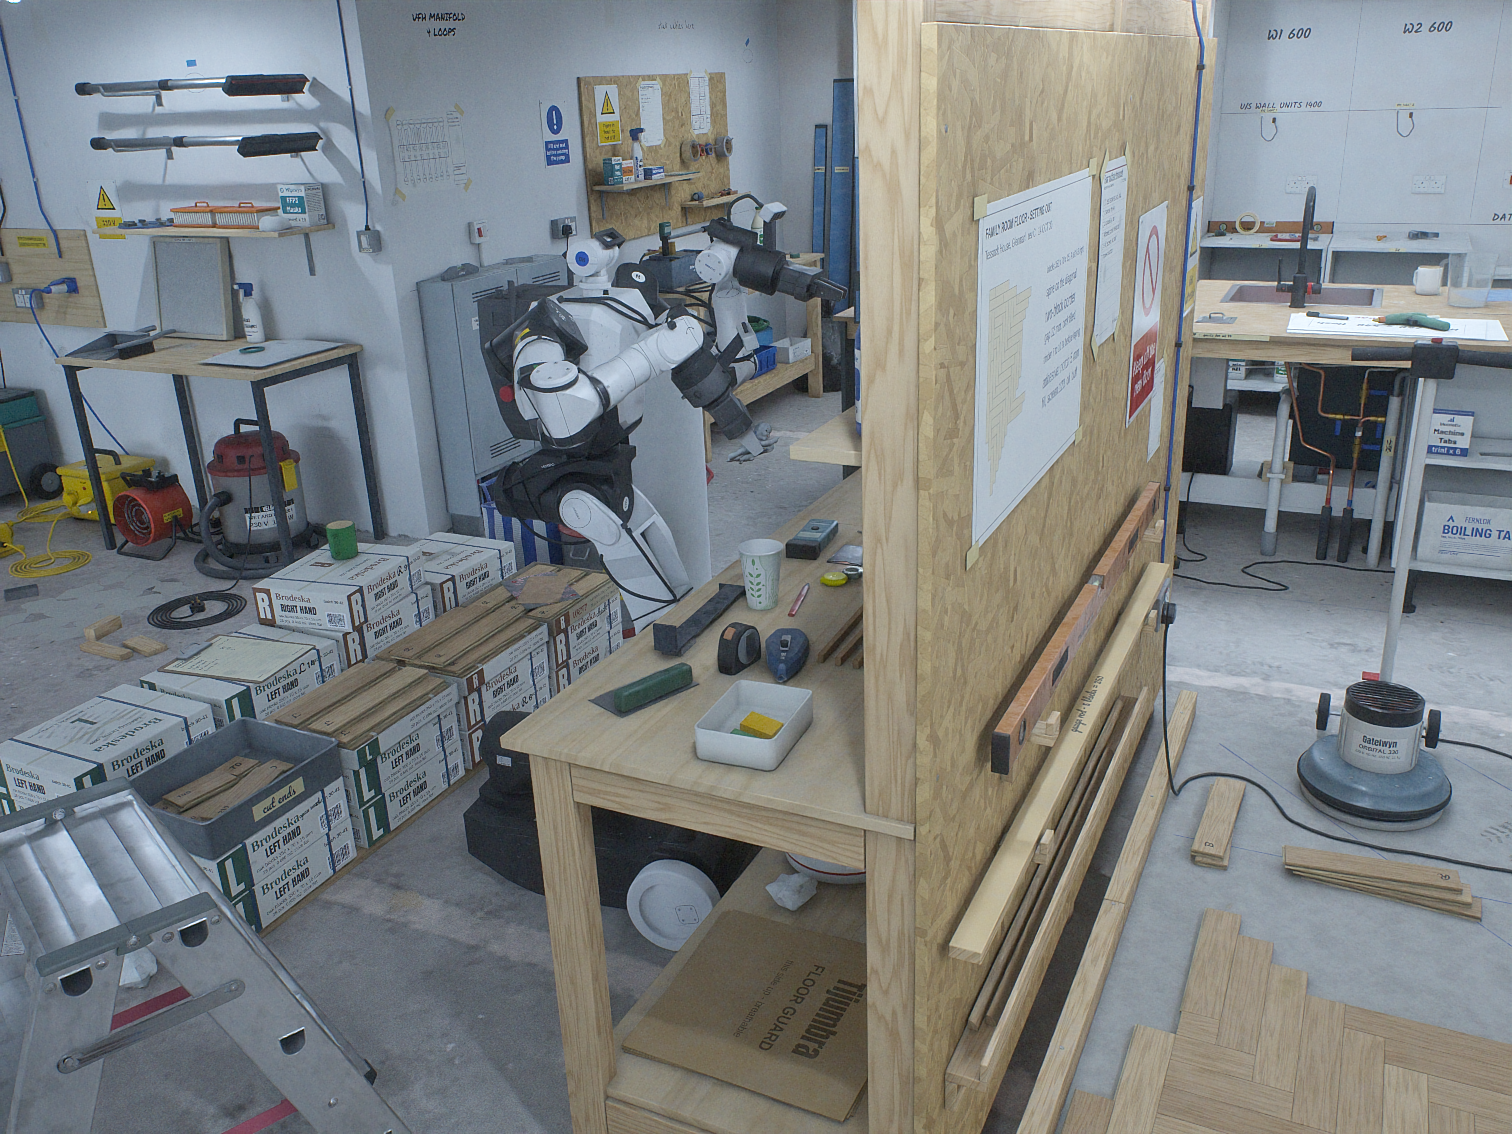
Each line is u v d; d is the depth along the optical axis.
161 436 5.668
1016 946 2.036
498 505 2.693
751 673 2.001
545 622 3.588
